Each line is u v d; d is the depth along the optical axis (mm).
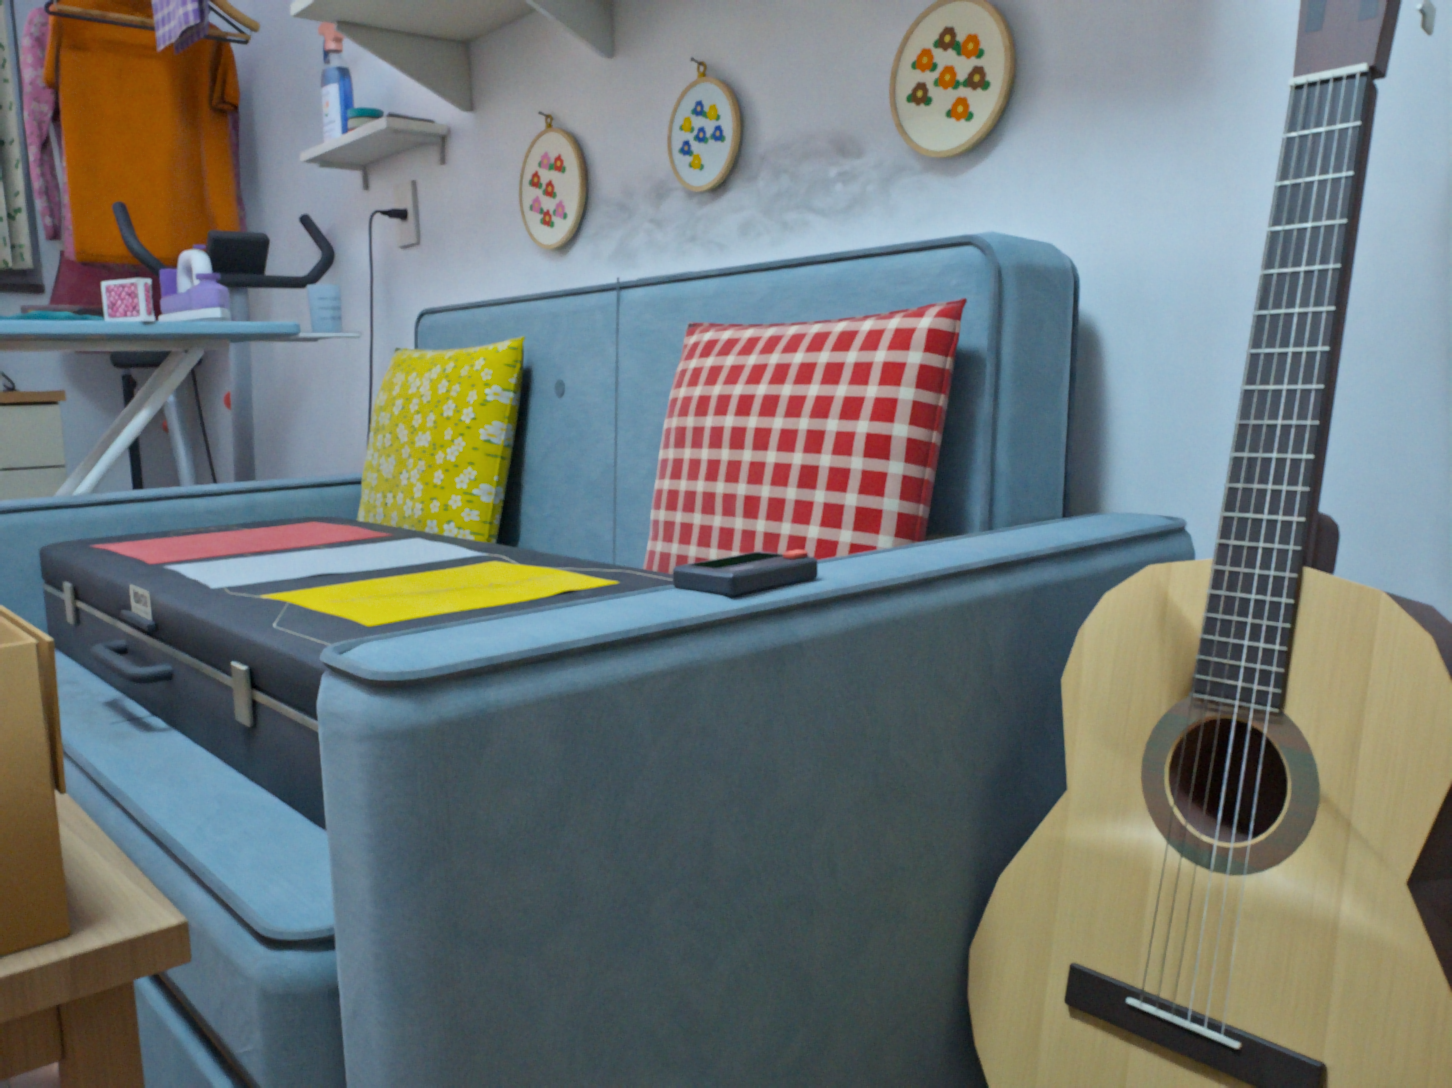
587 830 699
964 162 1338
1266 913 780
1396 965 720
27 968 563
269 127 2847
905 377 1088
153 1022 957
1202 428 1161
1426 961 708
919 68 1354
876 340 1120
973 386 1126
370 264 2322
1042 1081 882
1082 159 1227
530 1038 686
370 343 2341
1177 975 818
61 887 588
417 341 1997
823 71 1484
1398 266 1013
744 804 779
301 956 732
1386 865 732
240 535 1618
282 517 1894
